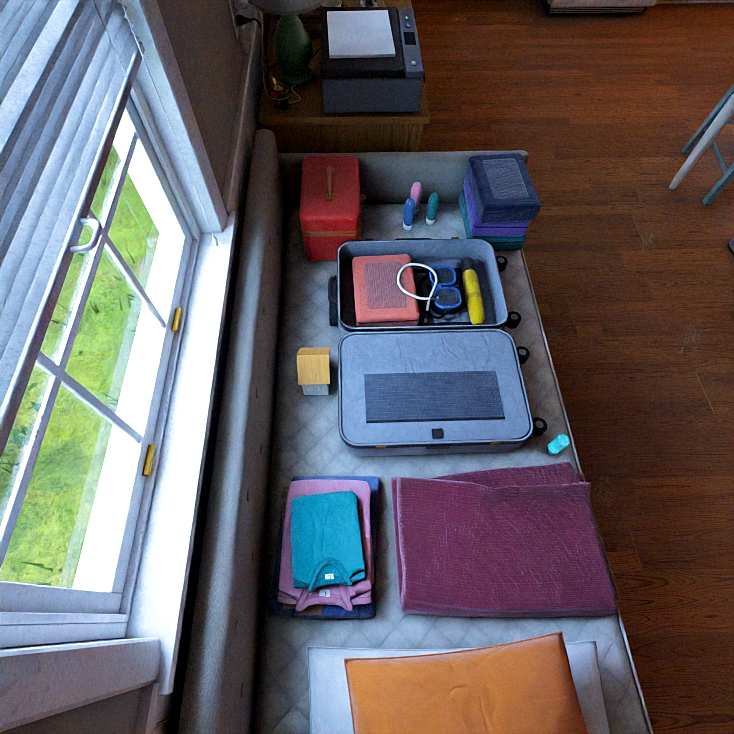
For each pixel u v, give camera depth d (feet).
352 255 5.004
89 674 1.791
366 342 4.242
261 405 3.846
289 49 5.155
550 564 3.549
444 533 3.645
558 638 2.860
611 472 5.820
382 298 4.523
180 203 3.457
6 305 1.559
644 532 5.476
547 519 3.706
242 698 3.007
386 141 5.590
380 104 5.187
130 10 2.474
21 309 1.633
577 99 9.646
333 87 5.004
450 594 3.424
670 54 10.509
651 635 4.968
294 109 5.308
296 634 3.416
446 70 10.098
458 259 5.084
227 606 2.771
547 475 3.910
